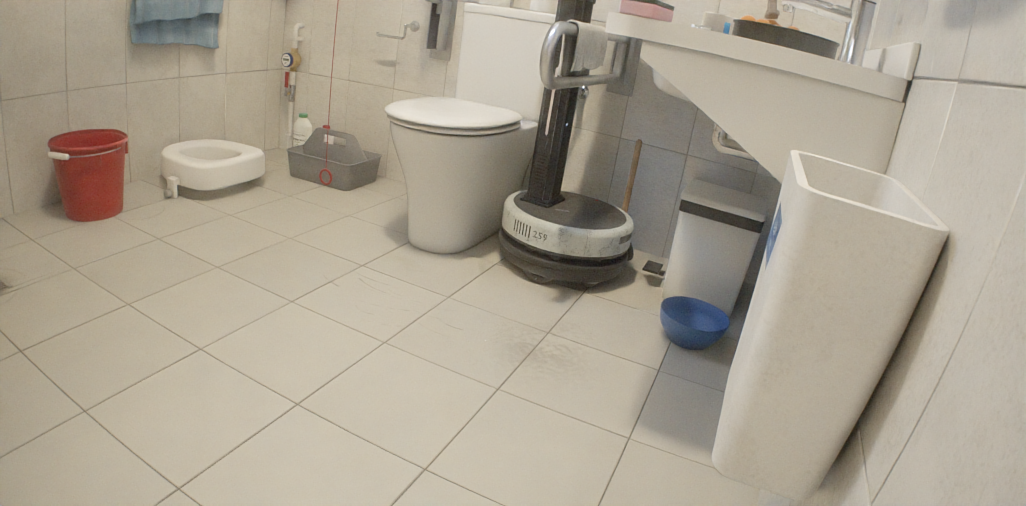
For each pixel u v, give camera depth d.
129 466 0.843
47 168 1.703
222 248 1.668
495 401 1.219
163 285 1.406
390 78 2.425
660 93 2.002
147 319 1.250
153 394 1.023
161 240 1.648
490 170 1.835
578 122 2.156
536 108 2.020
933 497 0.363
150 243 1.613
